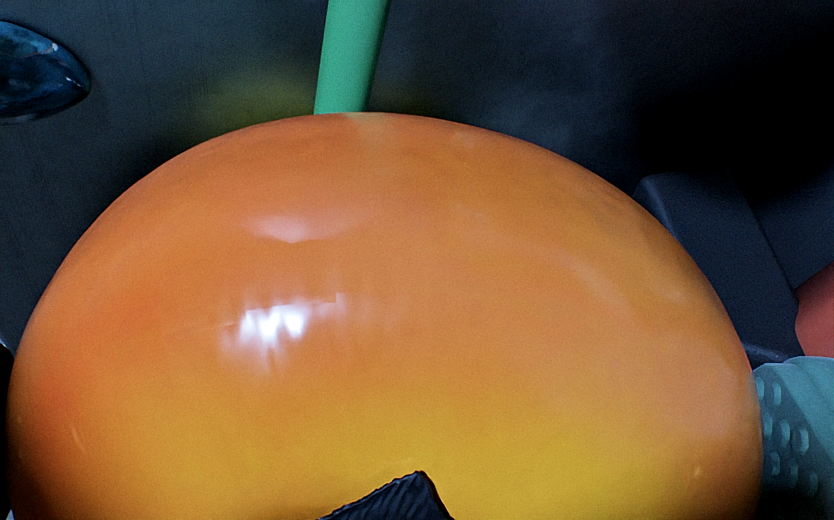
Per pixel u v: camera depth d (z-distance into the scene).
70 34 0.204
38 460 0.085
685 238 0.276
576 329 0.078
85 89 0.215
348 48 0.191
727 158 0.327
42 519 0.088
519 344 0.077
